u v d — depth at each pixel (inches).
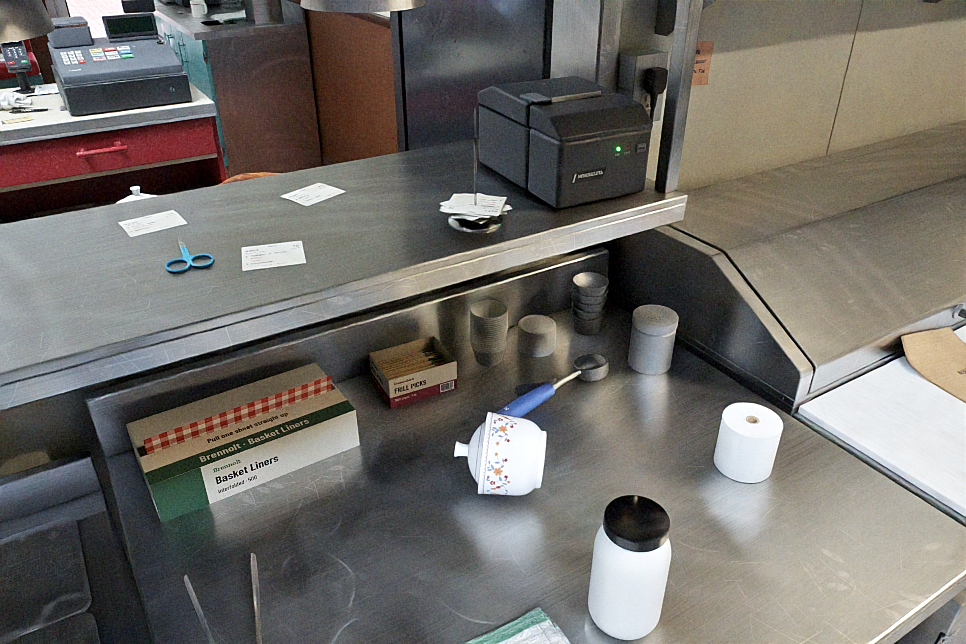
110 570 35.96
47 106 105.09
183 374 40.25
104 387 40.07
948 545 34.79
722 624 31.06
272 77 170.80
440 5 63.92
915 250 52.21
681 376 46.81
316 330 44.04
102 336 30.18
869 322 46.75
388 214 41.42
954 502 37.31
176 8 189.87
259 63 167.93
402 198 43.55
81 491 40.16
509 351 49.32
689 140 55.72
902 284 49.71
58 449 40.23
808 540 35.06
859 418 43.13
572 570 33.52
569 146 39.69
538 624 30.28
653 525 28.10
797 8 55.65
